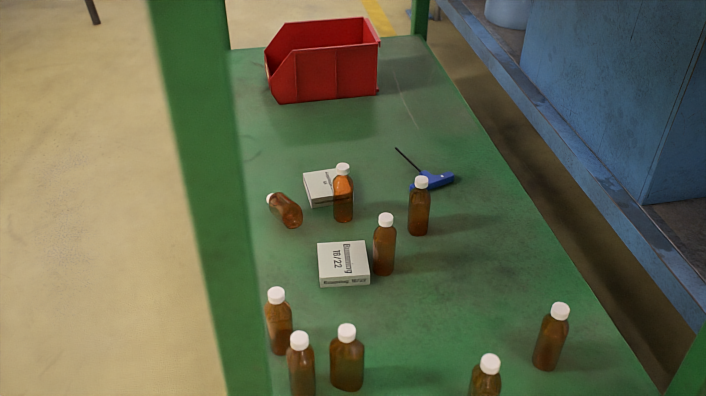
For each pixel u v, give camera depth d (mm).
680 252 1070
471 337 913
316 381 853
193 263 1304
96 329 1169
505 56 1629
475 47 1747
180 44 347
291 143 1294
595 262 1317
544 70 1461
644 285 1268
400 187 1184
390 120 1366
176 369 1103
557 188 1510
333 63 1375
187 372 1098
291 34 1461
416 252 1049
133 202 1455
